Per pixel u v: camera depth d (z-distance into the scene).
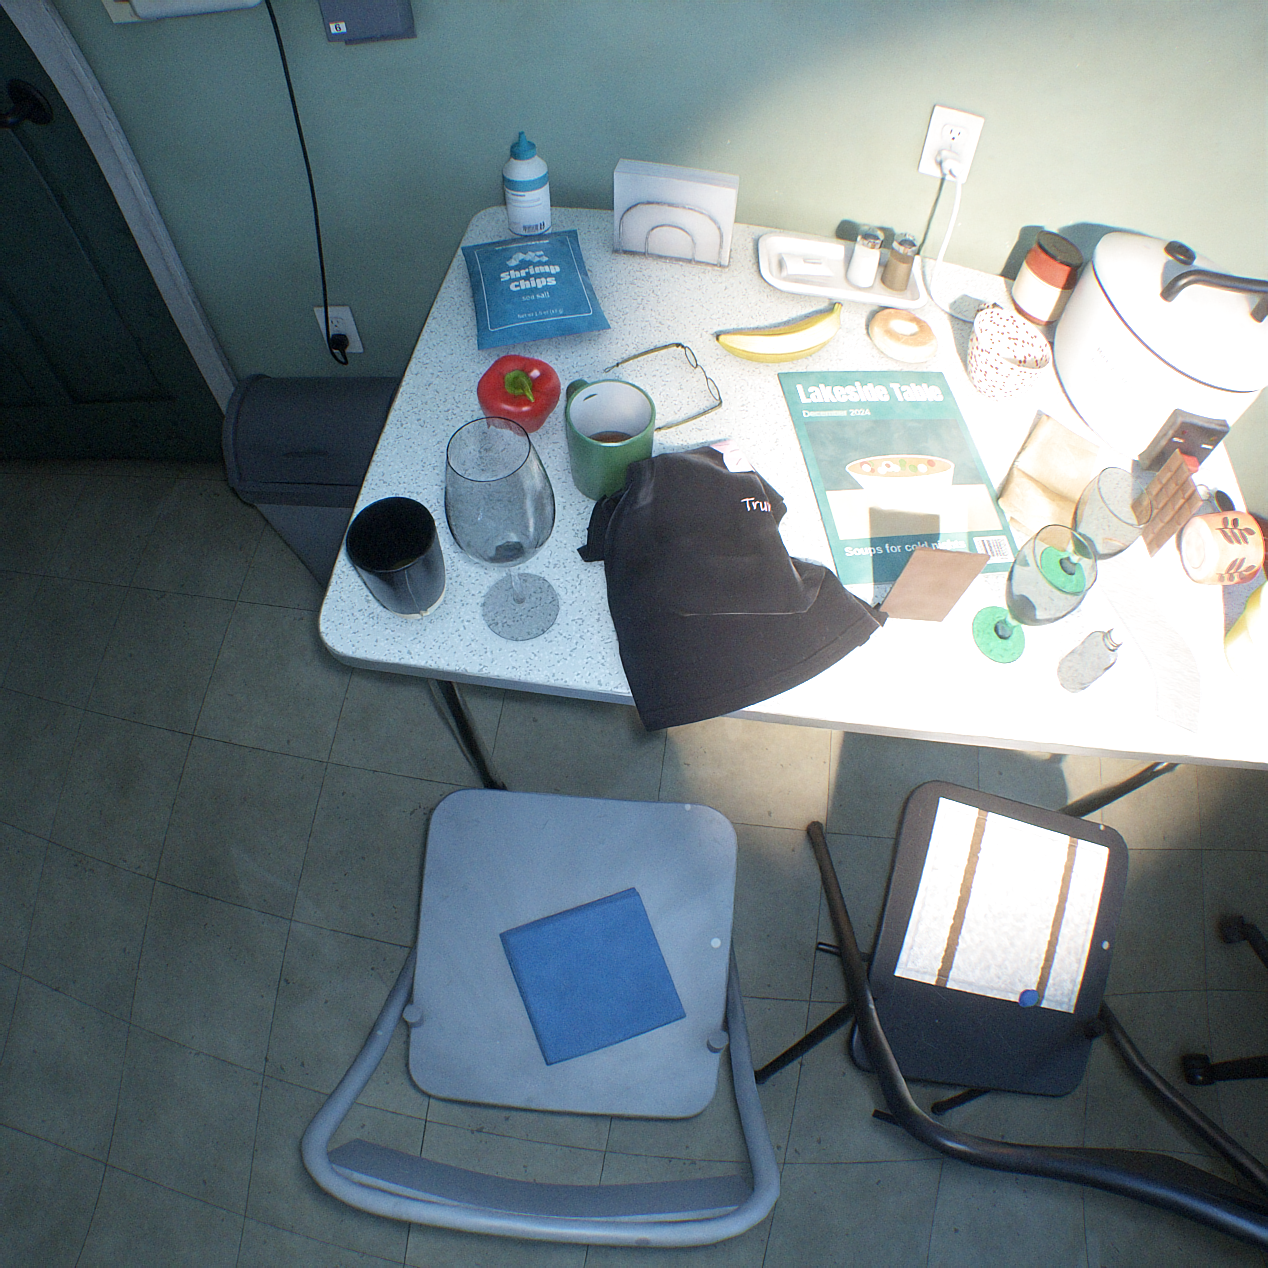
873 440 0.801
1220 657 0.687
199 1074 1.165
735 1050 0.758
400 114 0.892
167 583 1.611
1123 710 0.667
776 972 1.254
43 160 0.944
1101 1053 1.127
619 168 0.839
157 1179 1.064
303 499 1.225
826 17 0.680
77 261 1.150
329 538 1.366
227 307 1.268
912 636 0.707
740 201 0.972
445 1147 1.127
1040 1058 0.765
